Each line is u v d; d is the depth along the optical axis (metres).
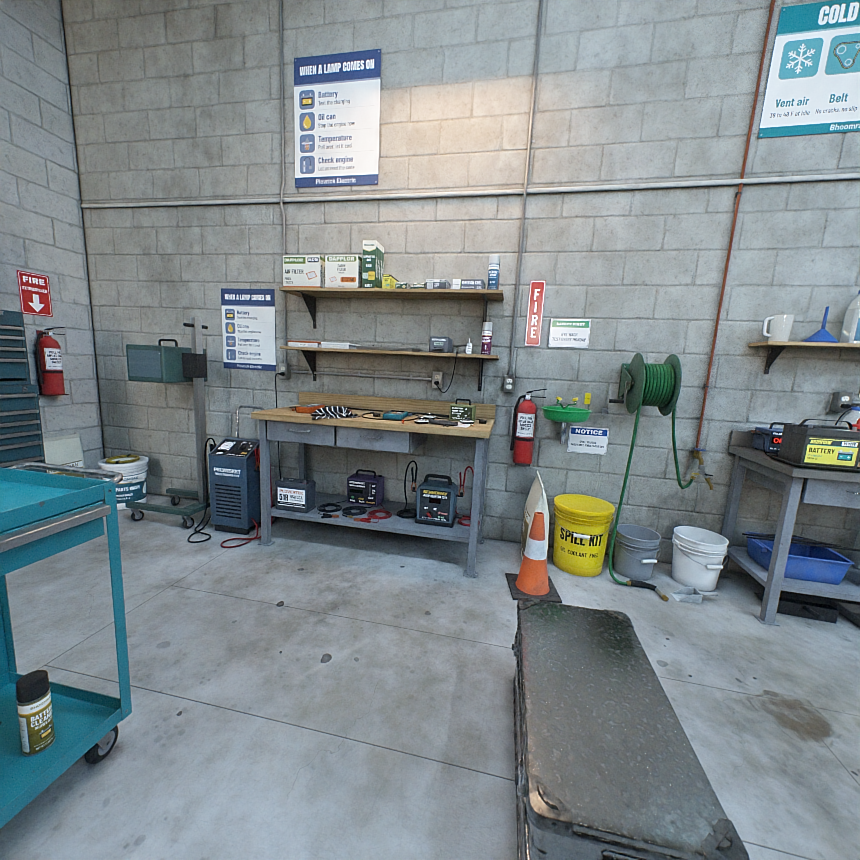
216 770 1.239
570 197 2.532
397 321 2.880
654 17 2.312
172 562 2.438
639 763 0.957
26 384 2.586
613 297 2.564
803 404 2.436
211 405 3.310
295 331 3.057
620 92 2.397
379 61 2.644
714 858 0.778
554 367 2.701
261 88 2.838
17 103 2.844
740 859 0.779
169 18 2.903
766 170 2.306
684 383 2.552
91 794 1.161
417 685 1.595
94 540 2.673
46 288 3.086
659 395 2.278
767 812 1.203
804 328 2.378
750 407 2.496
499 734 1.402
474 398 2.846
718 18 2.253
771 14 2.182
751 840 1.128
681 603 2.267
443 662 1.724
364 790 1.200
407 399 2.925
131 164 3.137
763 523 2.578
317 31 2.704
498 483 2.901
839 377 2.379
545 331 2.680
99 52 3.057
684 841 0.805
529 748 0.979
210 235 3.086
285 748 1.316
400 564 2.541
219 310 3.169
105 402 3.533
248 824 1.102
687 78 2.320
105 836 1.064
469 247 2.703
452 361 2.840
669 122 2.368
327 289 2.662
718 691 1.648
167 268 3.207
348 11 2.645
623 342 2.591
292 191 2.902
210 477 2.831
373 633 1.885
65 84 3.119
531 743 0.992
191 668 1.629
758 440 2.417
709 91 2.307
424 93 2.621
